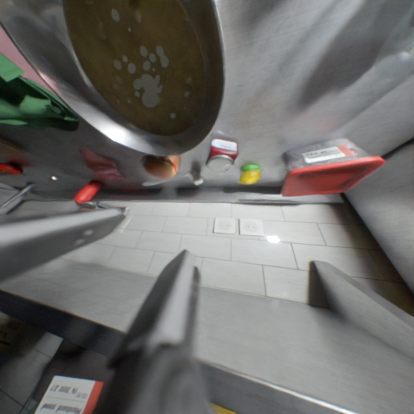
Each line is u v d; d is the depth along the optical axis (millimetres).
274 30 151
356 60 167
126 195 659
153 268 428
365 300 213
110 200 671
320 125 254
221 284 362
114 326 159
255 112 243
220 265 393
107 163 460
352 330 208
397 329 172
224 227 457
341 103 215
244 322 198
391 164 302
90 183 602
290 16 141
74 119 288
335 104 217
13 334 249
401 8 131
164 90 192
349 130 257
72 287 259
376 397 107
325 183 292
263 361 131
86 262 493
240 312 228
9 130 354
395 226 292
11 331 253
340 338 183
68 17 136
